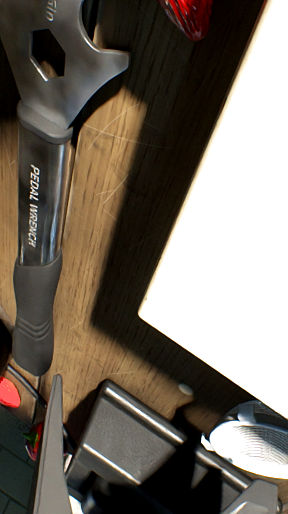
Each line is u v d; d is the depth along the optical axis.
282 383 0.138
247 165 0.094
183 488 0.335
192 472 0.342
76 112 0.182
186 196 0.108
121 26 0.160
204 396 0.308
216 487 0.342
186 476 0.339
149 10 0.152
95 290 0.282
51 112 0.188
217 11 0.143
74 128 0.207
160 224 0.217
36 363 0.306
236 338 0.134
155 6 0.150
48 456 0.123
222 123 0.090
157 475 0.333
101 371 0.355
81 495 0.422
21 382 0.438
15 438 3.144
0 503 2.955
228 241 0.110
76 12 0.157
